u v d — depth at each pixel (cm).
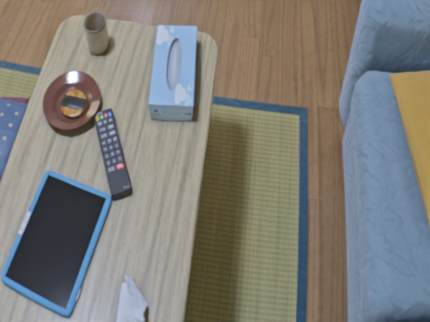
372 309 90.4
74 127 117.5
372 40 127.4
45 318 88.5
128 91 128.0
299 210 146.3
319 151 160.7
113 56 135.7
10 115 148.8
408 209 101.0
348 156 135.3
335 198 149.2
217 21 199.6
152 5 205.0
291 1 208.0
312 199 149.2
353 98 129.2
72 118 121.1
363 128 118.4
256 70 183.4
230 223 143.6
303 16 202.3
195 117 123.3
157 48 131.1
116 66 133.4
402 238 96.5
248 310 126.1
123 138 118.6
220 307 126.7
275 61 186.4
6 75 177.8
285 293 129.2
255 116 169.4
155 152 116.4
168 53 131.6
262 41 192.9
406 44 125.9
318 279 132.1
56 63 133.4
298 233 141.3
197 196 109.1
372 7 125.4
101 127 117.9
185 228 103.9
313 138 164.1
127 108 124.5
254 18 201.1
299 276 132.4
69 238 99.8
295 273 133.1
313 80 180.5
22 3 204.2
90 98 124.7
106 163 111.5
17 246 97.3
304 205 147.3
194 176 112.4
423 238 96.0
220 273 133.3
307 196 149.4
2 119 146.9
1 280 92.7
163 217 105.5
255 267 134.5
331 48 190.9
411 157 104.9
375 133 115.1
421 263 92.3
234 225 143.2
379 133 114.6
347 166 135.2
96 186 109.8
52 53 135.7
